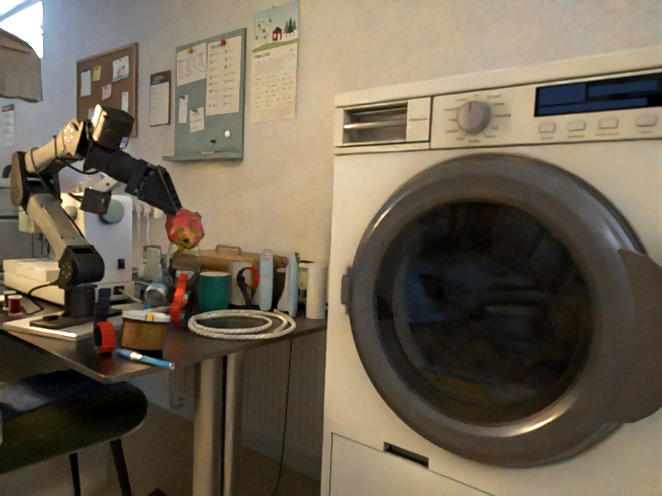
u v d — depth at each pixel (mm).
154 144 2419
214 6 2107
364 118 958
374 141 885
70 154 1049
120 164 984
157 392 2480
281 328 1107
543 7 1299
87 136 976
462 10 1434
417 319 1137
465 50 1433
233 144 2045
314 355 1701
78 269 1028
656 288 605
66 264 1036
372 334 863
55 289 1282
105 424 1181
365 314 866
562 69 689
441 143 804
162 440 2118
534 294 1228
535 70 711
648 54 627
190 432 2203
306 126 1815
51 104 3092
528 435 700
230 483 1217
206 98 2141
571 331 1014
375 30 1618
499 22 1370
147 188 979
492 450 732
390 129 923
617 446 669
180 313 1102
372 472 919
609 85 652
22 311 1206
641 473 653
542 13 1301
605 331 636
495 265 1289
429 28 1500
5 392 1163
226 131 2055
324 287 1255
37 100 2472
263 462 1967
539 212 682
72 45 2896
